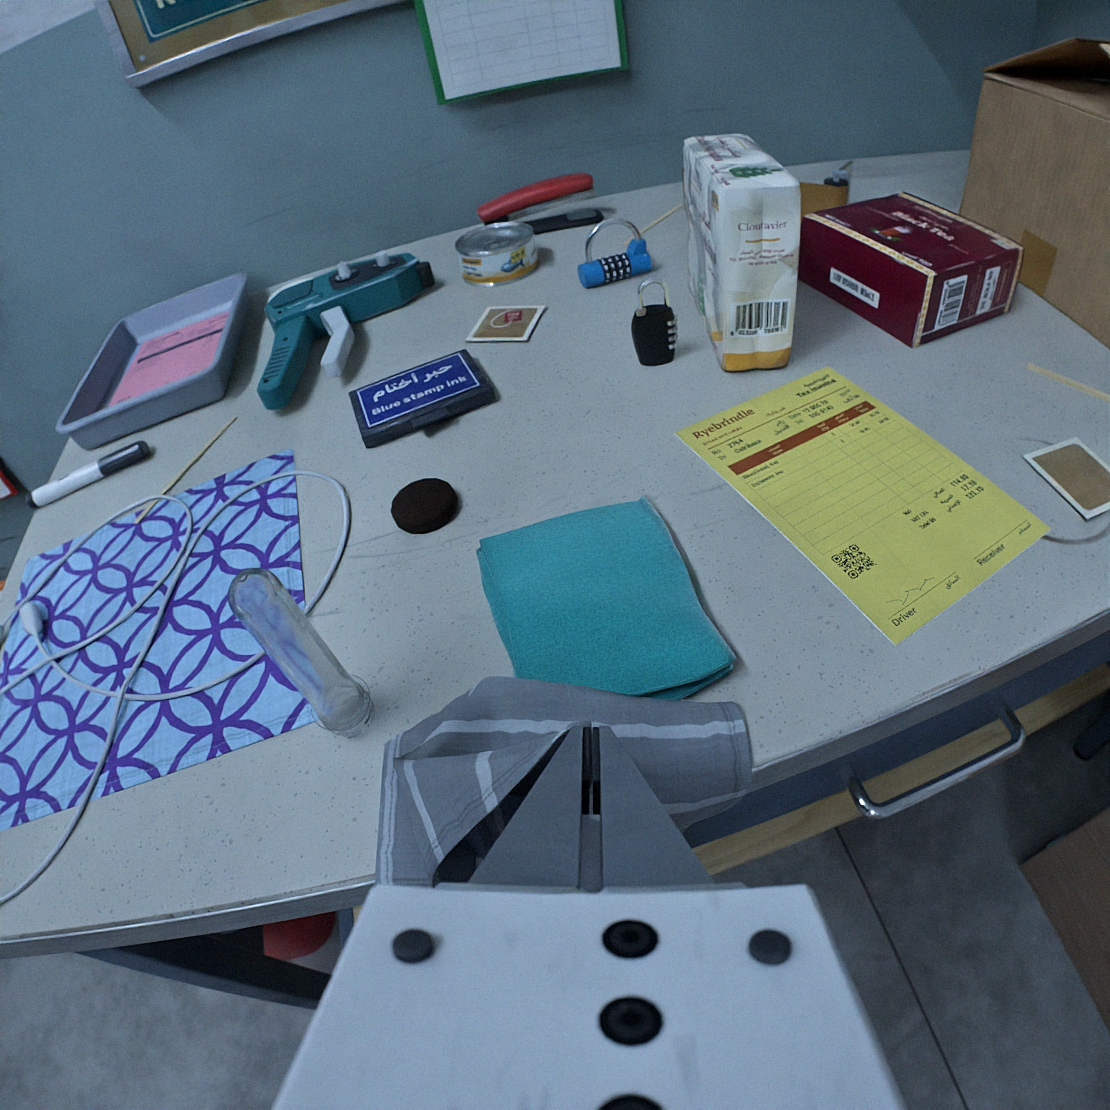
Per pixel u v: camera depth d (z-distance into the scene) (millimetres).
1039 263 503
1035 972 786
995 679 305
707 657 306
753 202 380
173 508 481
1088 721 1039
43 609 427
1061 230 462
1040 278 508
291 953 949
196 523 462
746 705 306
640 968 79
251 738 330
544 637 324
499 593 347
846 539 362
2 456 805
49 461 839
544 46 621
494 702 306
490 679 315
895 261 453
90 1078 841
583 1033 68
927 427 417
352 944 83
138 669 373
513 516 415
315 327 620
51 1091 819
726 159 413
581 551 358
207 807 306
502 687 308
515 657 321
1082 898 687
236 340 648
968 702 362
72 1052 872
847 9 664
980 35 705
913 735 372
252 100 607
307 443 508
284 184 688
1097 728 939
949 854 949
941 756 865
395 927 87
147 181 631
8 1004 930
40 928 263
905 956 857
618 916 89
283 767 317
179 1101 820
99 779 322
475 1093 59
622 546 357
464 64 617
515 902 93
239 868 281
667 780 281
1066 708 866
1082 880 686
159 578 428
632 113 728
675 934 85
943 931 868
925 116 792
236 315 659
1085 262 448
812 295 554
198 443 541
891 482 386
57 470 565
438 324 608
